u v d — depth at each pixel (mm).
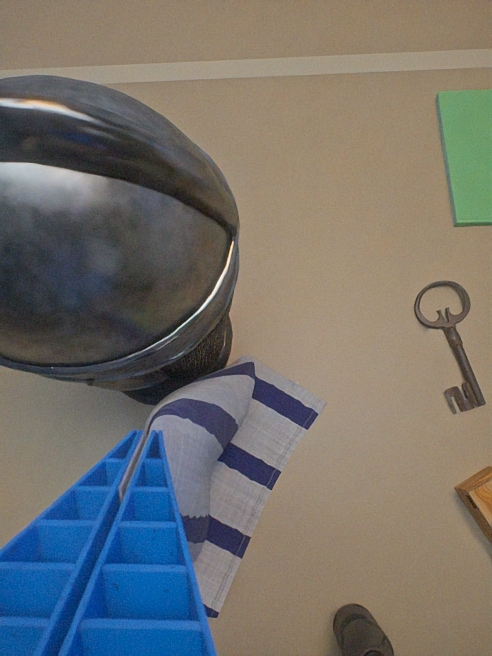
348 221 528
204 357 367
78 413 486
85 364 236
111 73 583
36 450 478
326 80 572
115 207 186
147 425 255
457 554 445
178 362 318
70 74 584
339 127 556
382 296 506
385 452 468
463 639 428
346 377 487
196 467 262
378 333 497
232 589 443
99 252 189
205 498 309
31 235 179
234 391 357
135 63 586
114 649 103
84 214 182
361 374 487
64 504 141
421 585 439
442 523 451
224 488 463
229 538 452
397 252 517
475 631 429
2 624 101
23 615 122
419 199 532
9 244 180
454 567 442
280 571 446
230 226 238
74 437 480
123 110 200
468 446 467
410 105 561
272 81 574
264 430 472
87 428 482
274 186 541
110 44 594
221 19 598
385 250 518
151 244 200
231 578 442
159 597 118
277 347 496
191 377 472
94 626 101
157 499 146
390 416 476
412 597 437
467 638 428
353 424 475
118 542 130
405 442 470
